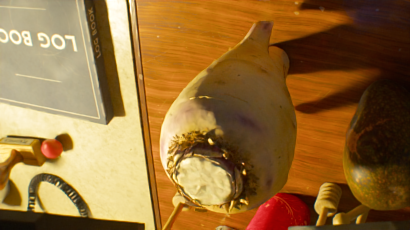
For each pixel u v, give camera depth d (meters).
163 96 0.485
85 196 0.619
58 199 0.647
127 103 0.508
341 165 0.452
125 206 0.599
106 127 0.538
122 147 0.545
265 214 0.468
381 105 0.354
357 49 0.387
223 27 0.422
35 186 0.639
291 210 0.472
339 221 0.357
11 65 0.520
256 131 0.295
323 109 0.428
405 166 0.329
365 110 0.362
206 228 0.566
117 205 0.604
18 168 0.646
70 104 0.516
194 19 0.428
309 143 0.452
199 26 0.430
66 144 0.579
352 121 0.372
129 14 0.453
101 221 0.119
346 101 0.415
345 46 0.390
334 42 0.392
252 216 0.529
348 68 0.399
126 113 0.516
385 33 0.371
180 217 0.572
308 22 0.391
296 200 0.485
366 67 0.392
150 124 0.511
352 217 0.364
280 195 0.491
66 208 0.651
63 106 0.522
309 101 0.429
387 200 0.341
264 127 0.298
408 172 0.330
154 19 0.442
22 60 0.509
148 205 0.582
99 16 0.463
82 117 0.519
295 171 0.475
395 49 0.375
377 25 0.370
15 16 0.480
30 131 0.593
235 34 0.421
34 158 0.584
